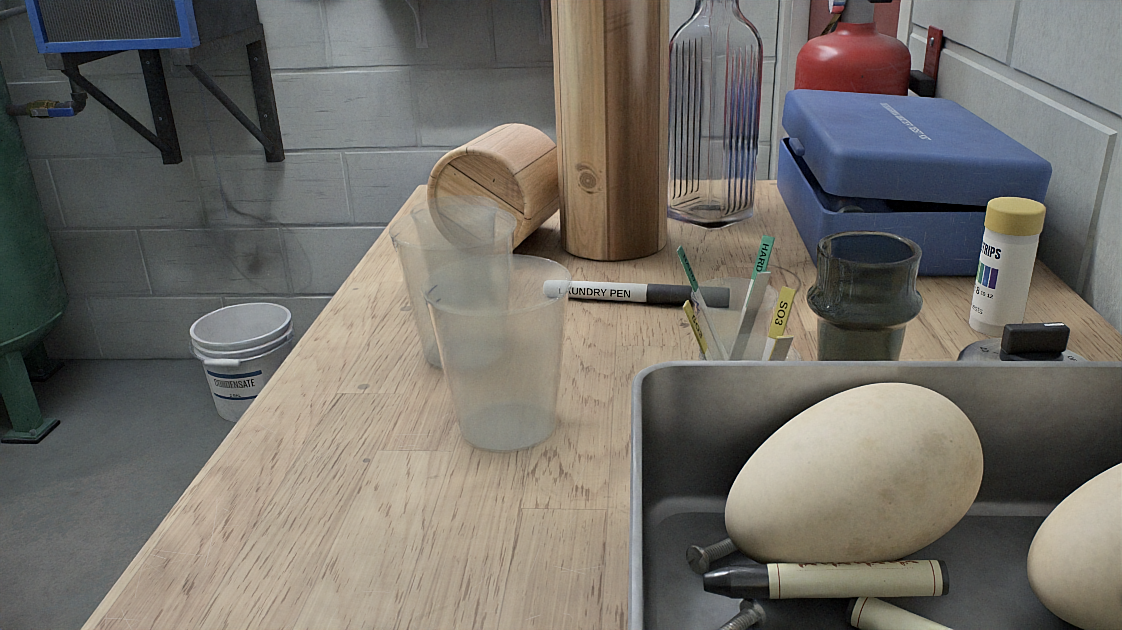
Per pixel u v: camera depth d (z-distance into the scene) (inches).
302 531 16.48
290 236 94.18
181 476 80.44
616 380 21.28
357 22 84.19
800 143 29.31
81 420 90.09
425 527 16.47
